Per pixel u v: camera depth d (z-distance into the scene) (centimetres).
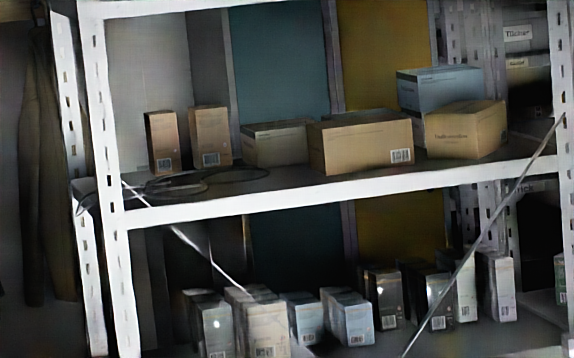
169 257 507.4
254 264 463.4
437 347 318.2
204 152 321.2
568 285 310.3
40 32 422.1
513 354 309.9
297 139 319.2
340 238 468.7
